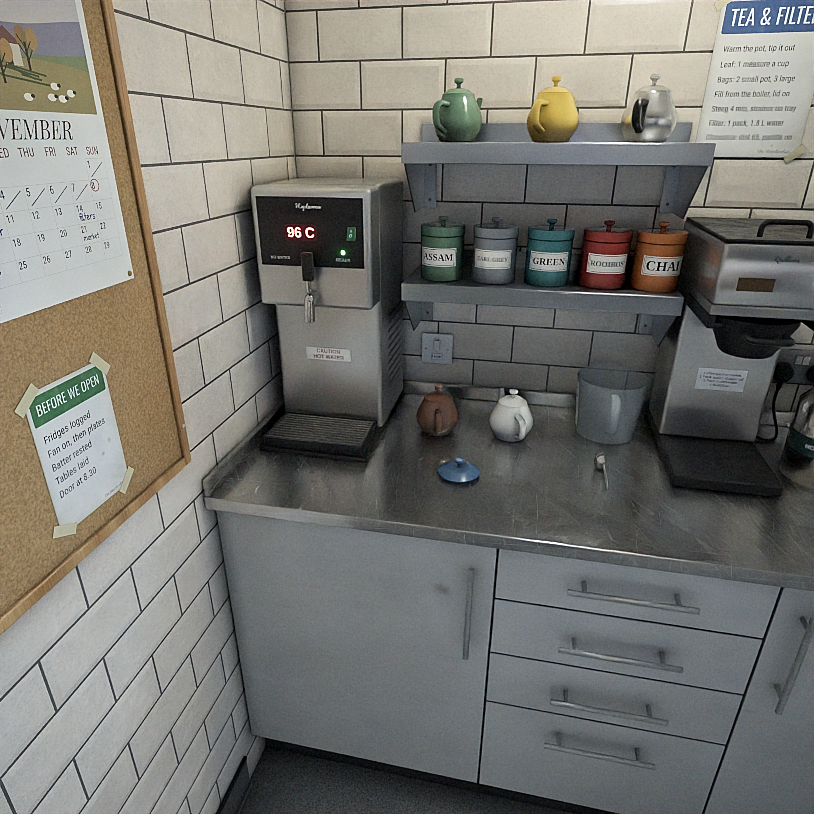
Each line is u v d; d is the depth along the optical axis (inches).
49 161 28.88
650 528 43.46
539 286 51.08
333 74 55.02
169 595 43.79
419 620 49.28
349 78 54.86
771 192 51.37
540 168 54.54
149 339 37.91
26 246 28.02
